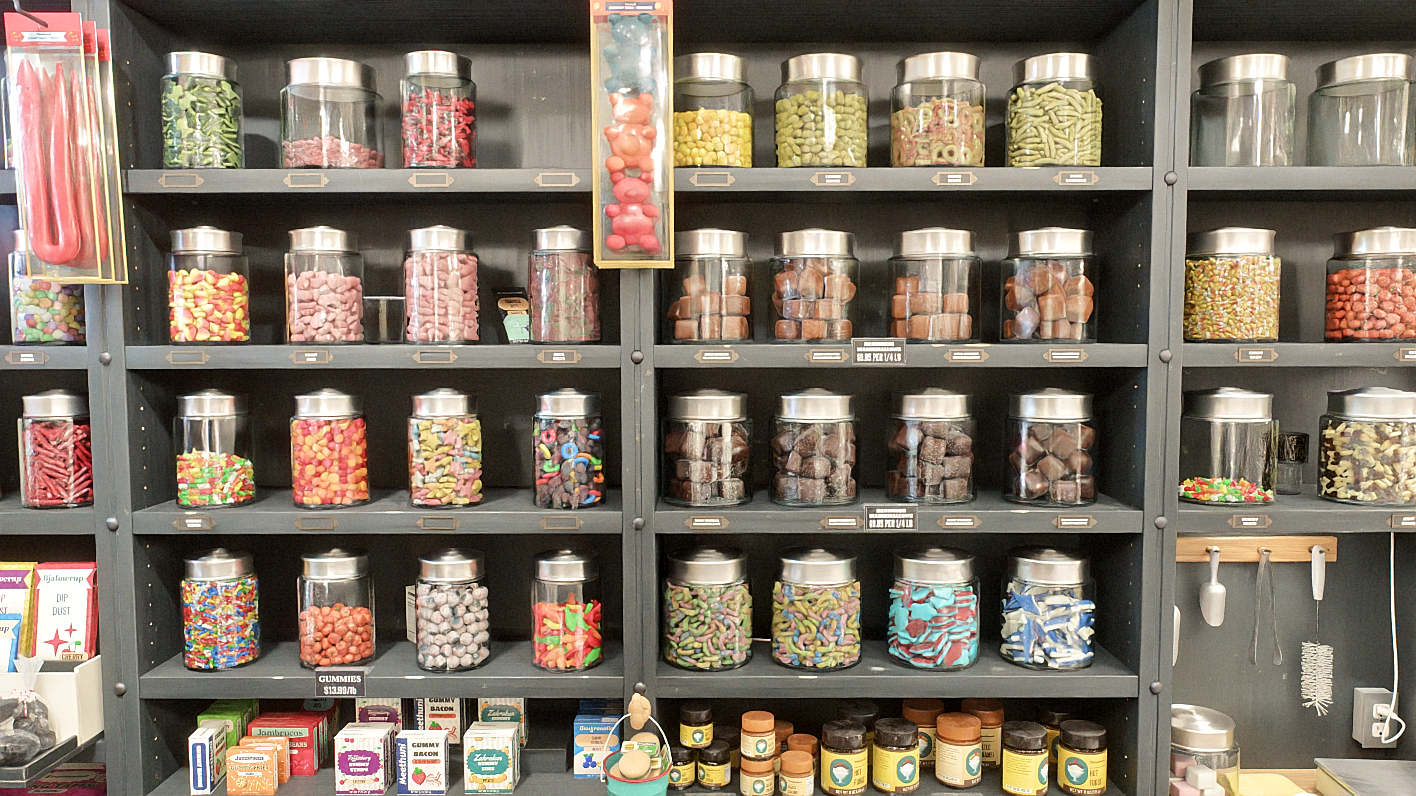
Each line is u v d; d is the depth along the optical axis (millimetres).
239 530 1832
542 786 1908
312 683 1851
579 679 1849
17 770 1667
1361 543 2141
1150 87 1790
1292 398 2120
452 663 1862
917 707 2032
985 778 1984
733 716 2171
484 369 2120
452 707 1962
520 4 1826
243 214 2099
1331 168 1781
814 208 2095
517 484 2137
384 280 2108
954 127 1800
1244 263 1824
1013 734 1893
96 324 1802
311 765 1954
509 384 2122
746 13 1880
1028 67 1838
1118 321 1935
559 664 1862
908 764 1902
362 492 1898
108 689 1849
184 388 2011
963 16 1901
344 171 1786
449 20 1918
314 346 1808
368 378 2122
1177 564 2145
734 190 1787
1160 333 1798
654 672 1844
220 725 1928
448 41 2057
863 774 1904
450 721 1964
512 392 2123
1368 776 1959
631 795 1748
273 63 2077
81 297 1872
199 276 1816
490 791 1878
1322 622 2153
